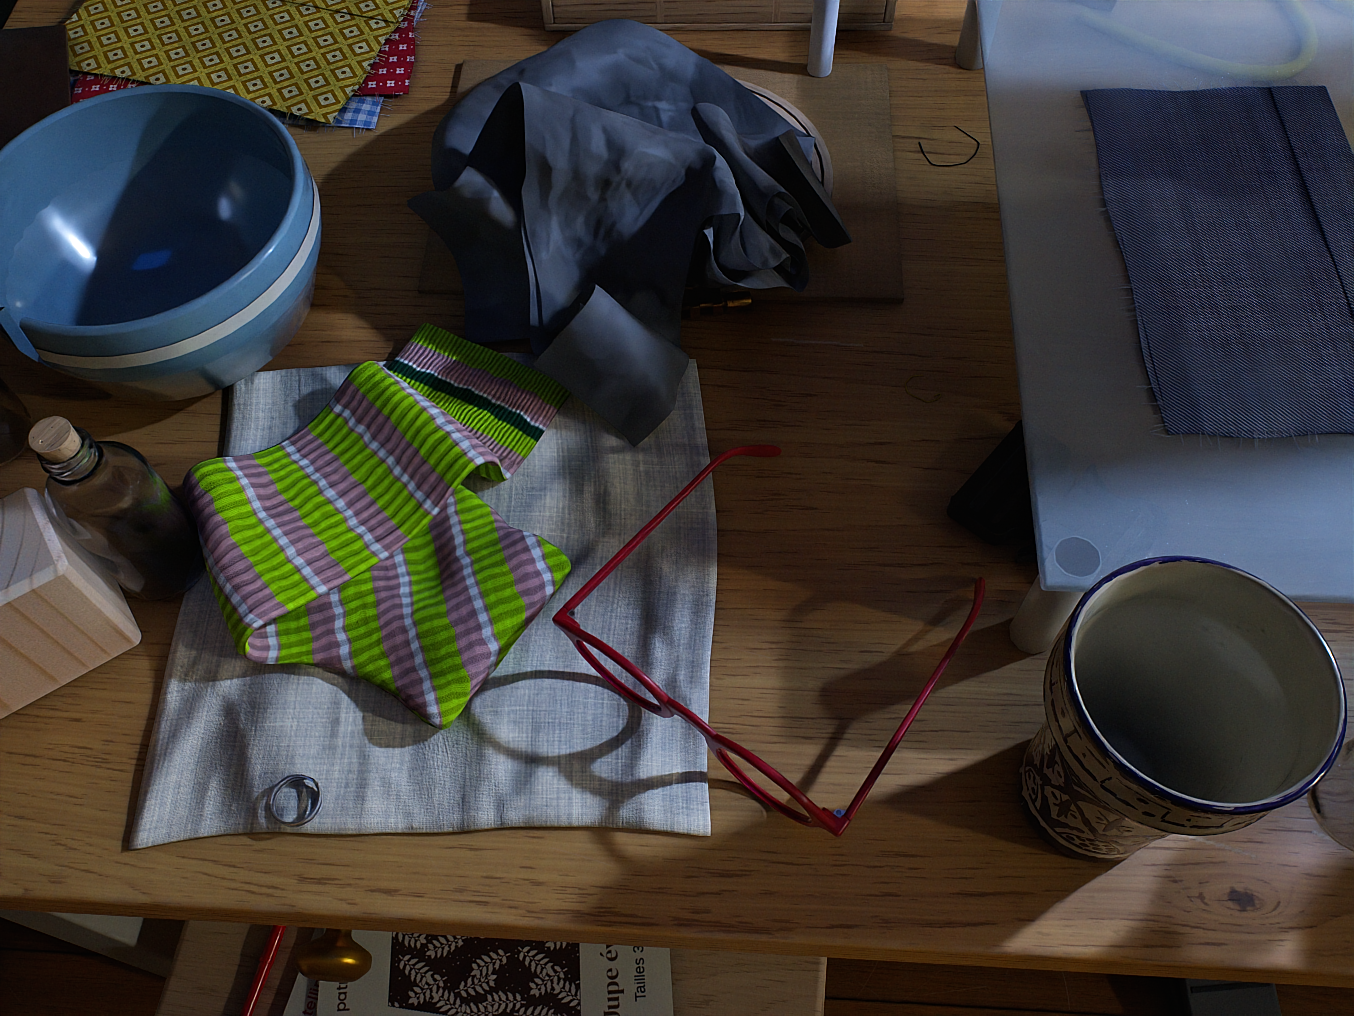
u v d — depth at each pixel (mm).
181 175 563
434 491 490
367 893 428
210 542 471
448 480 488
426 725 459
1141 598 374
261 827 439
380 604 472
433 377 538
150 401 543
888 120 621
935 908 421
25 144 515
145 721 464
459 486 500
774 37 662
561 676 467
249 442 527
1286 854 428
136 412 540
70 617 441
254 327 488
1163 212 485
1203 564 355
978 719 456
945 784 444
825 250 576
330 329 562
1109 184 495
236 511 480
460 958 697
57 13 687
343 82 640
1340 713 330
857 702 461
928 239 583
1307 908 418
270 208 562
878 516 503
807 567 492
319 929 712
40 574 419
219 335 476
